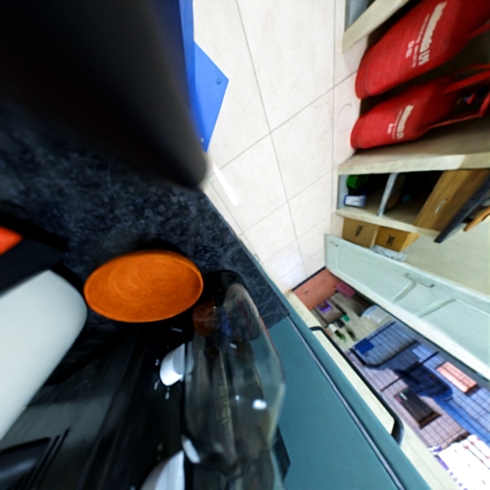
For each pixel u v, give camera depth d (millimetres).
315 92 796
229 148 791
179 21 288
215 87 624
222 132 737
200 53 553
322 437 317
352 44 688
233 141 779
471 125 714
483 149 579
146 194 129
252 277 273
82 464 106
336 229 1730
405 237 1204
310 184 1166
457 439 1205
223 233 187
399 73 689
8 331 84
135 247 153
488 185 587
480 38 635
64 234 122
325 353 417
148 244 156
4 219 103
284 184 1068
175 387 168
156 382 154
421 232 935
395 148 926
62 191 107
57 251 106
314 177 1141
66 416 152
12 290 87
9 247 79
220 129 726
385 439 278
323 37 674
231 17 538
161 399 148
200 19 515
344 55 748
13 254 85
